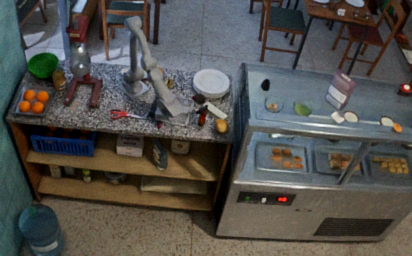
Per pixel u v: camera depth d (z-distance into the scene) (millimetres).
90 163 2571
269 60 4320
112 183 2919
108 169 2561
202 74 2532
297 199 2465
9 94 2298
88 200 2969
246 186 2362
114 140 2718
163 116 2287
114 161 2607
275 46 4501
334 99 2088
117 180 2884
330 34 4826
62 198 2945
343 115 2041
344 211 2581
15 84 2379
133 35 2150
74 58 2229
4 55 2151
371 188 2421
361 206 2537
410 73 4558
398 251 2970
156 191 2895
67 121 2220
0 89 2153
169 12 4688
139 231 2863
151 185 2861
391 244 3010
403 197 2467
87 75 2378
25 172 2697
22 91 2304
